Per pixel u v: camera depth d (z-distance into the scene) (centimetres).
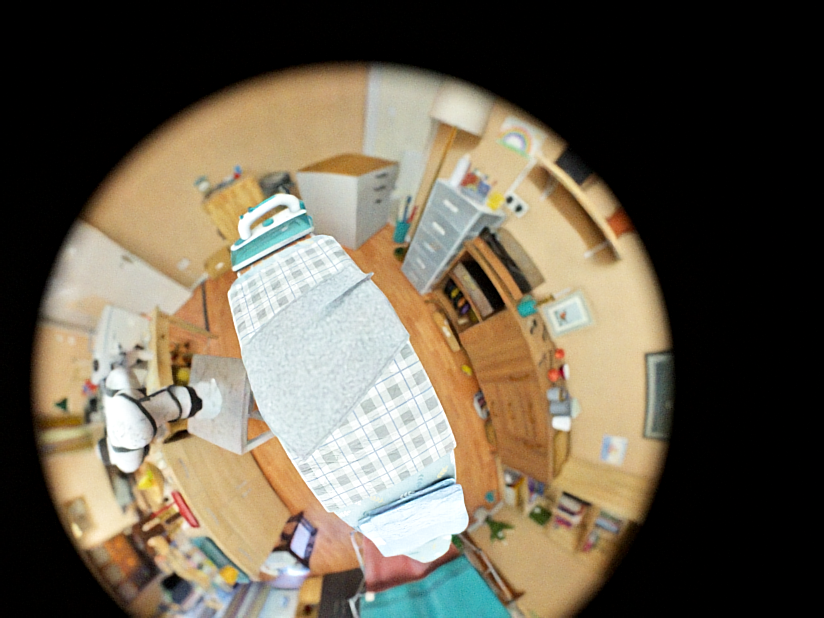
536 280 44.2
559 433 43.2
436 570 26.7
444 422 29.3
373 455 29.4
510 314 52.4
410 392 29.9
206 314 123.5
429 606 15.7
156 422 19.9
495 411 92.5
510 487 99.2
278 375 29.6
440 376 121.5
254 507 79.9
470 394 120.9
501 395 81.7
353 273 30.0
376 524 25.4
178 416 29.6
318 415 29.3
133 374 17.0
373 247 127.3
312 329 29.1
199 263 103.0
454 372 121.7
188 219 51.1
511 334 57.3
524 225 29.4
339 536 114.3
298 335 28.3
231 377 48.1
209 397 42.5
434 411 29.3
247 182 45.7
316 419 29.3
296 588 106.8
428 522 25.1
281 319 30.1
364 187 62.3
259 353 29.6
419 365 29.8
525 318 48.8
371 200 79.7
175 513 35.3
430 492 27.0
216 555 37.8
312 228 31.5
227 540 44.9
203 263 107.1
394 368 30.1
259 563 48.7
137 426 13.5
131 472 89.4
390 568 38.5
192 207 43.8
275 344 29.9
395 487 29.2
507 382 72.8
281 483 117.0
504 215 33.6
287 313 30.2
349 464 29.3
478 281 67.3
